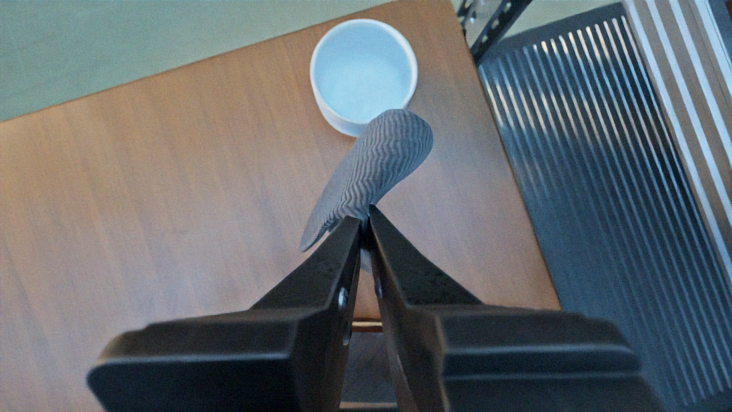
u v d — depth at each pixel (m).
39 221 0.297
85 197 0.299
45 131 0.301
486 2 0.346
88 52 1.044
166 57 1.055
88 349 0.294
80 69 1.041
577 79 0.504
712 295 0.497
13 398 0.289
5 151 0.298
